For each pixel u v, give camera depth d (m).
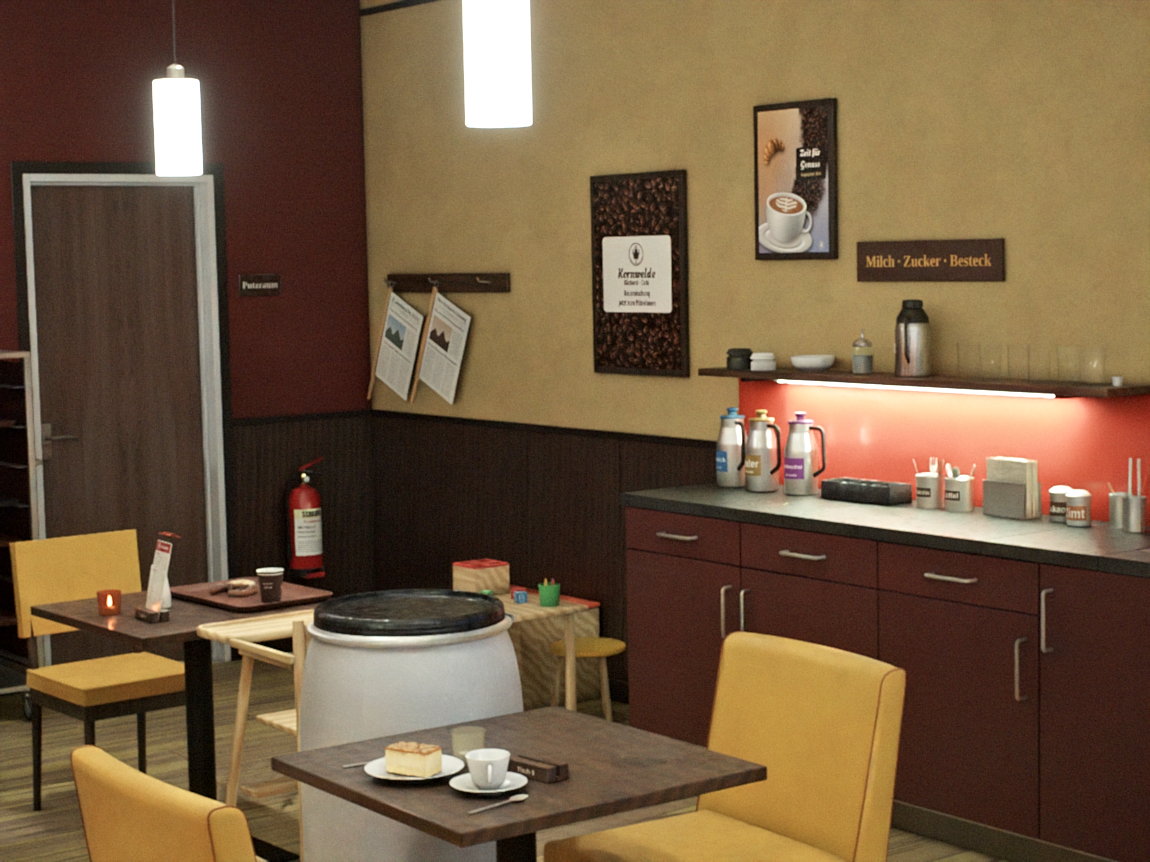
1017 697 5.488
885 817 4.219
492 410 8.418
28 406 7.634
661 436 7.538
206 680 5.843
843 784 4.272
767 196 6.964
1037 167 6.048
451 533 8.724
